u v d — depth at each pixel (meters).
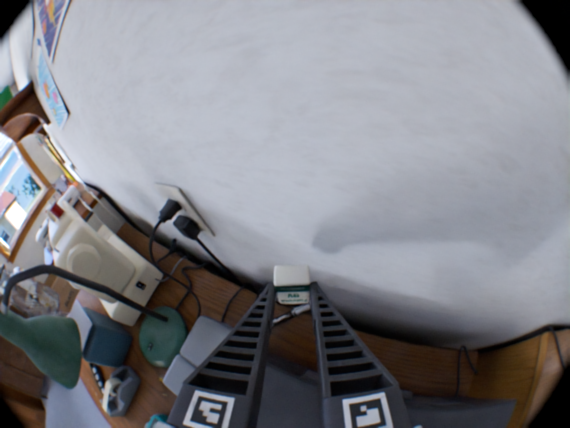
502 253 0.084
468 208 0.083
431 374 0.210
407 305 0.223
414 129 0.072
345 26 0.051
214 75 0.093
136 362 0.324
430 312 0.212
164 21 0.066
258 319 0.108
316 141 0.105
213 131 0.132
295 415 0.133
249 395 0.060
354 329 0.315
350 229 0.154
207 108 0.116
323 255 0.209
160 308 0.394
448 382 0.183
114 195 0.544
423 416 0.092
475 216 0.083
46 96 0.204
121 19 0.062
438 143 0.070
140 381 0.290
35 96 0.232
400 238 0.134
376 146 0.090
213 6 0.056
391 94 0.066
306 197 0.148
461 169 0.071
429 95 0.056
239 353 0.084
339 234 0.166
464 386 0.159
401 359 0.251
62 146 0.513
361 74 0.065
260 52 0.074
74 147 0.385
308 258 0.232
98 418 0.547
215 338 0.255
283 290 0.143
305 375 0.193
